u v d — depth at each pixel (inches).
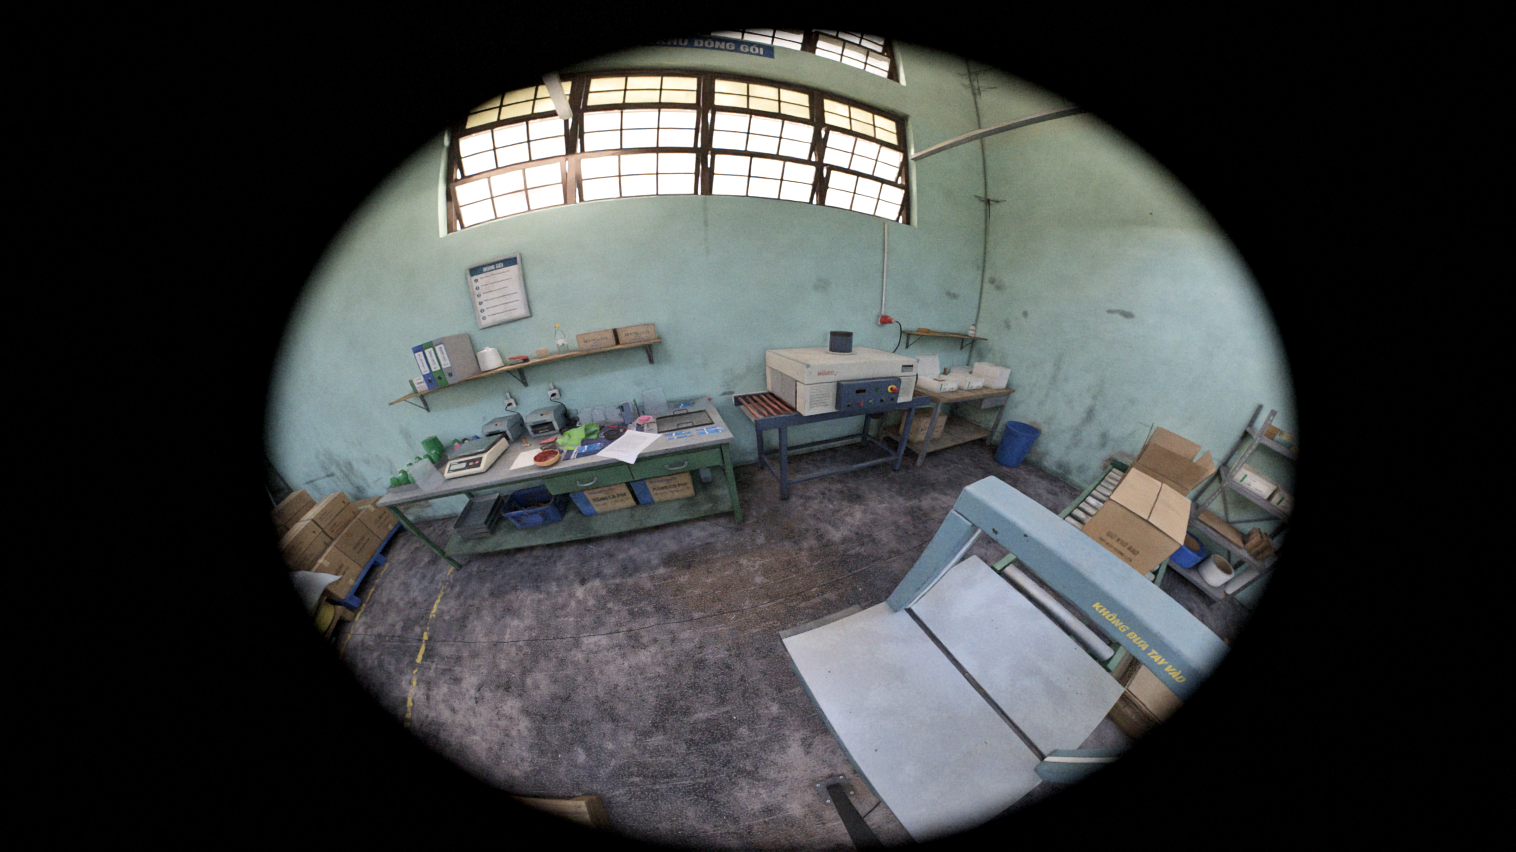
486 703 18.45
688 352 68.98
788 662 37.08
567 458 46.63
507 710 18.95
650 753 19.07
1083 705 8.87
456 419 51.45
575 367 59.77
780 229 56.37
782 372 67.37
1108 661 12.05
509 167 22.81
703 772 17.12
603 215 40.59
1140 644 4.41
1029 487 78.28
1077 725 7.27
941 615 22.86
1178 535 14.80
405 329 32.95
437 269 29.91
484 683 22.06
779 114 34.00
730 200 47.81
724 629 43.34
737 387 79.88
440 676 18.84
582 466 45.64
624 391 68.43
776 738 23.61
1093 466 67.52
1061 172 32.60
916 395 77.91
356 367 28.35
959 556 18.21
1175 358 35.28
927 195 58.12
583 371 61.18
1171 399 39.53
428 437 45.38
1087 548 9.05
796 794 14.00
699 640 40.79
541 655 31.90
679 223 48.14
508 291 41.89
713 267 57.88
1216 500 27.91
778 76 22.36
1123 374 51.89
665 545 63.10
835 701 15.66
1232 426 23.34
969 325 96.60
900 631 21.85
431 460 42.39
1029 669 14.70
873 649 20.34
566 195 36.03
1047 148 28.83
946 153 47.41
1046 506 68.64
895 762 9.42
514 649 31.25
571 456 47.33
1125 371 51.01
